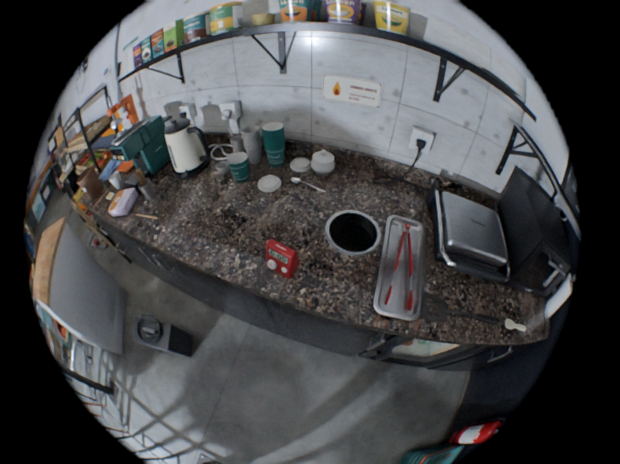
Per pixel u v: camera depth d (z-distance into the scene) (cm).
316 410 100.6
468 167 65.1
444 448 44.2
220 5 30.6
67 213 211.1
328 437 87.9
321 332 80.4
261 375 114.6
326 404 102.9
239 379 112.1
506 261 45.3
